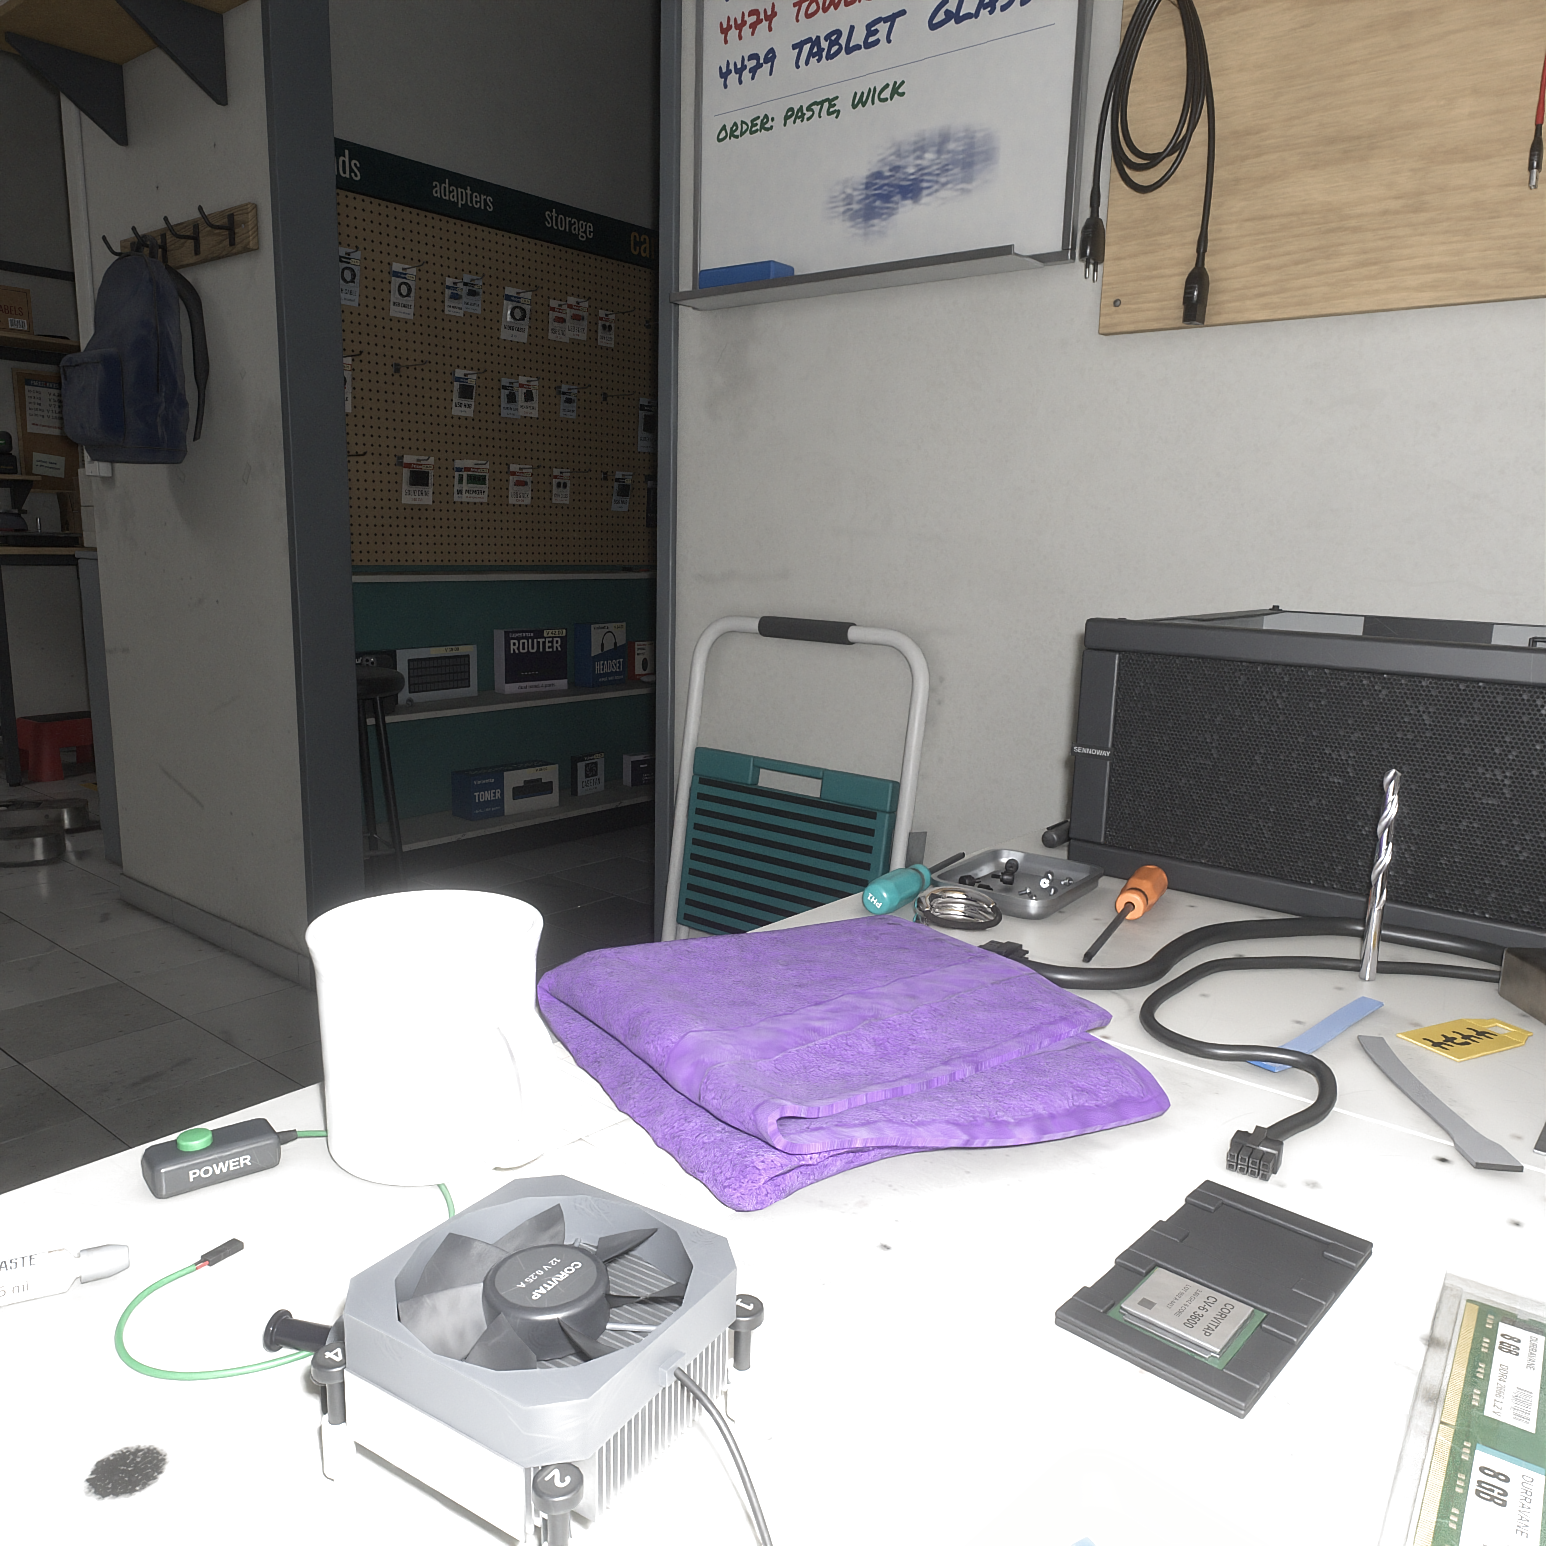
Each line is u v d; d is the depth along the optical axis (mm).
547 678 3946
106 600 3058
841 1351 375
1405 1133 526
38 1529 301
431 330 3552
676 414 1742
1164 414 1299
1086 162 1316
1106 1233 443
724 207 1624
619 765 4421
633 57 4006
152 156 2611
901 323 1489
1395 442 1162
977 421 1441
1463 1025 644
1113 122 1222
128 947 2868
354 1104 454
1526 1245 443
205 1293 395
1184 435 1288
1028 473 1408
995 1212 455
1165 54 1232
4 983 2628
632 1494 317
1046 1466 331
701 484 1733
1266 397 1231
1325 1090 544
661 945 625
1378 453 1172
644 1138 503
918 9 1405
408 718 3383
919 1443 338
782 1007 562
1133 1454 336
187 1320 381
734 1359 335
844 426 1563
